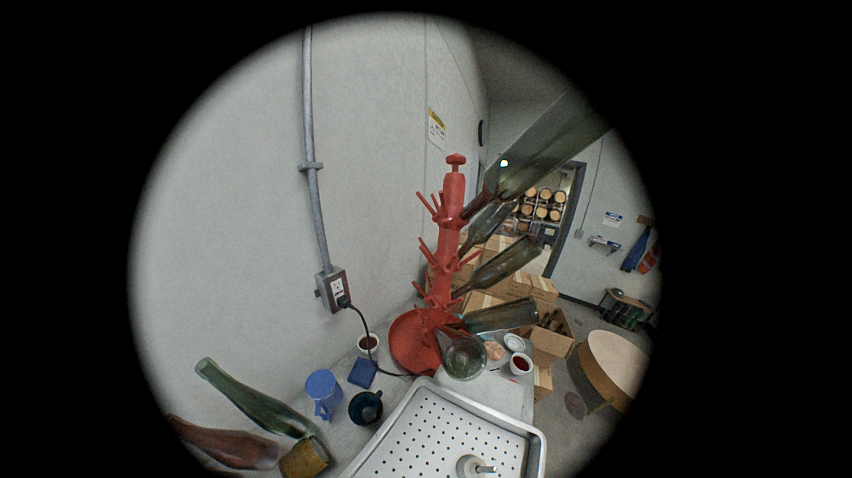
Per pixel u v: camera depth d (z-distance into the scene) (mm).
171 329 133
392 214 558
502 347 491
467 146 1070
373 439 194
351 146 327
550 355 675
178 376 138
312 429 292
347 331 546
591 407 625
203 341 182
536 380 667
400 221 614
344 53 183
